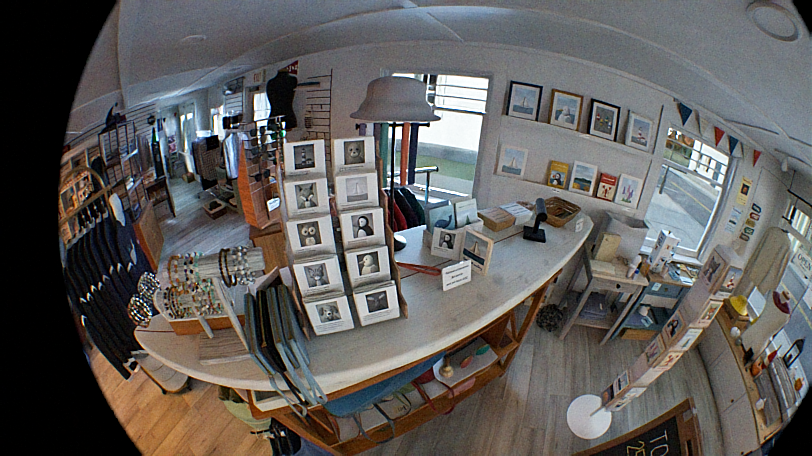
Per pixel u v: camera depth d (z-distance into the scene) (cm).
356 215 55.1
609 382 145.2
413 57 180.8
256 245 128.4
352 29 131.0
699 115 122.2
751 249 132.0
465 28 129.3
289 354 37.6
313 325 48.2
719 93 73.2
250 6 55.0
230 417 74.5
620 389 95.2
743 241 135.7
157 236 164.9
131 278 48.1
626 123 153.7
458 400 130.0
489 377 147.9
